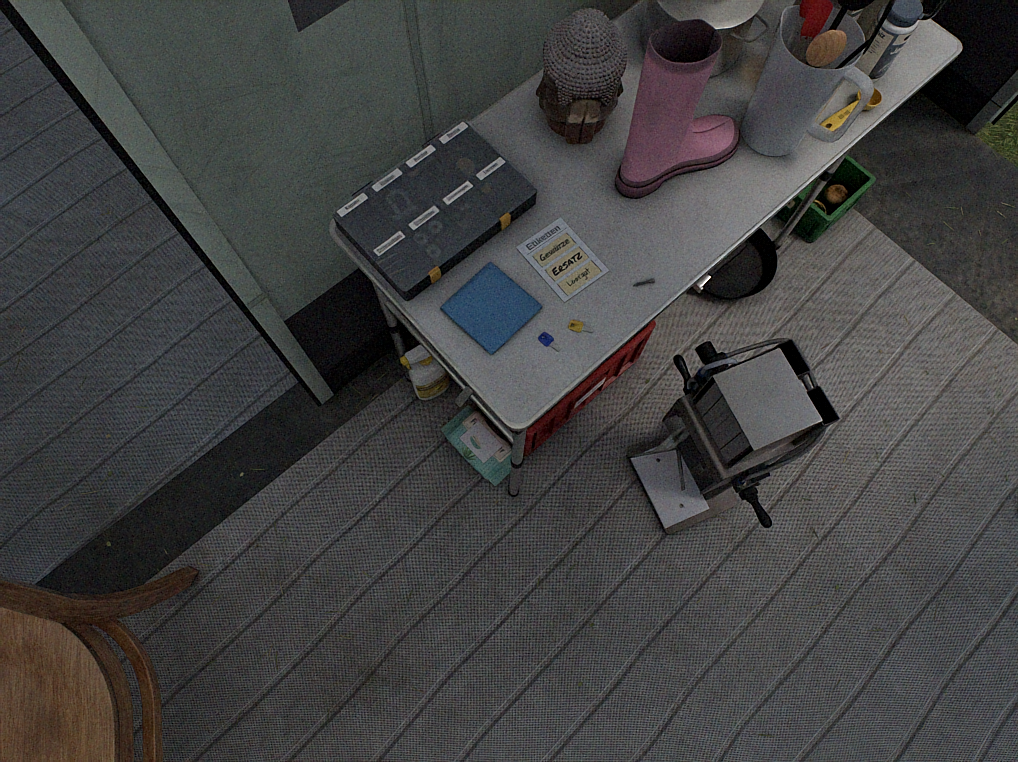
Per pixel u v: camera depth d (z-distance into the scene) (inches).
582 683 61.74
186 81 32.59
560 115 44.08
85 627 48.68
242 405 69.65
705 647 62.84
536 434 62.75
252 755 59.58
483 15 43.39
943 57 49.05
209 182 38.21
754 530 66.28
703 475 64.45
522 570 64.82
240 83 34.78
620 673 62.03
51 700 44.96
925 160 80.25
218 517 66.10
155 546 65.16
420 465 67.91
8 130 79.97
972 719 61.18
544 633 63.05
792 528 66.37
